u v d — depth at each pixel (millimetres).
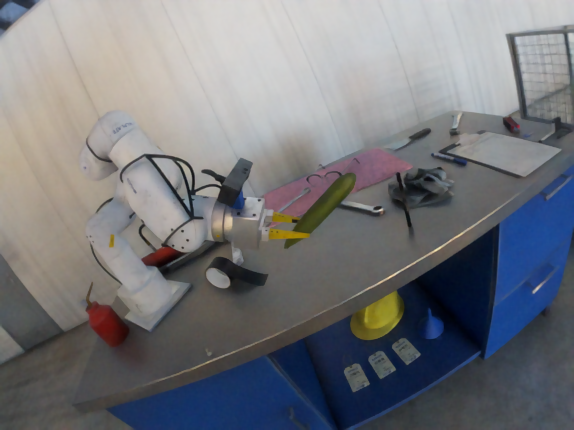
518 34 865
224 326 526
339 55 2264
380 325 1100
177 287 707
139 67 1947
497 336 771
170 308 649
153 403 537
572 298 867
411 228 546
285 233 467
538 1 2237
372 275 484
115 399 459
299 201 879
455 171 654
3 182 1935
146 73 1985
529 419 621
